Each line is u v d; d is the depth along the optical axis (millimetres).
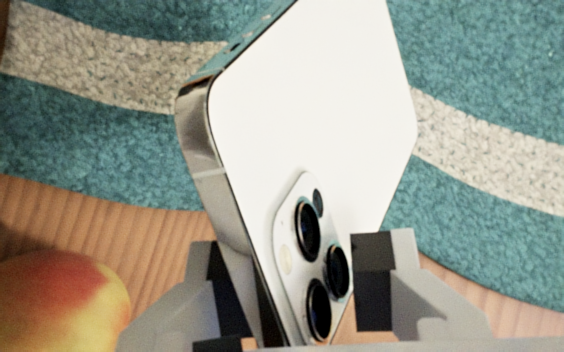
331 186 225
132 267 373
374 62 277
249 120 187
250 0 379
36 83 361
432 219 390
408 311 191
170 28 373
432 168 390
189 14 374
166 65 372
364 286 196
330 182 225
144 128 369
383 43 289
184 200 371
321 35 236
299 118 213
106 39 368
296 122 211
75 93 364
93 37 366
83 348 313
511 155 399
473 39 396
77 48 365
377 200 258
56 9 363
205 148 172
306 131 216
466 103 395
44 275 318
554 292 398
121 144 367
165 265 376
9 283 317
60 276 319
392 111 287
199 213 379
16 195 366
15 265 323
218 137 173
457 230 392
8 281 318
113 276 338
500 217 396
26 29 360
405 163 291
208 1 376
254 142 187
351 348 162
